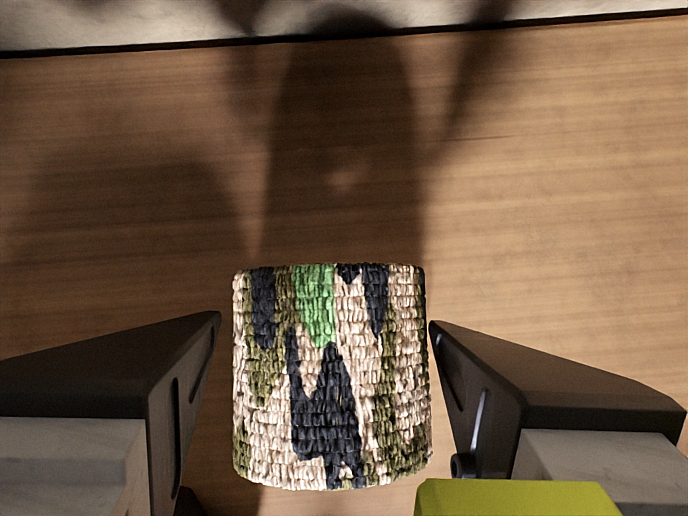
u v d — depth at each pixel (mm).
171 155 167
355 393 110
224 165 167
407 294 121
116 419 71
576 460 70
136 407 71
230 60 171
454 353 111
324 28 174
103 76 170
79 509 61
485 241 166
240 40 177
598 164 170
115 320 161
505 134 170
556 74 173
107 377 74
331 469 108
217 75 171
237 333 125
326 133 169
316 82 171
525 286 165
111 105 169
